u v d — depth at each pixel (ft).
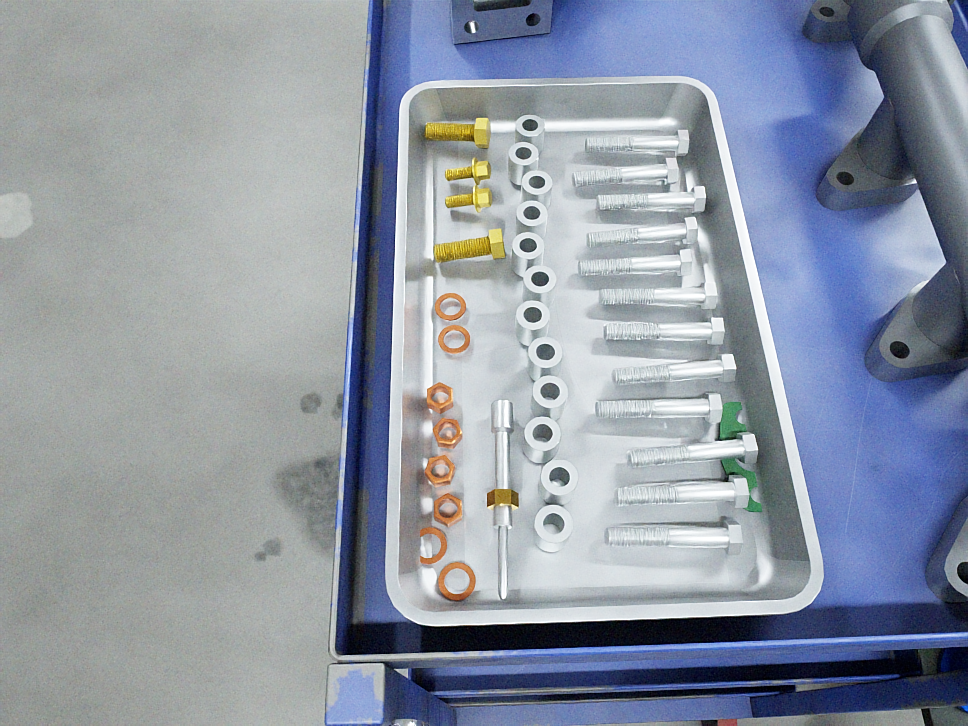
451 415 1.339
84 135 5.345
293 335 4.597
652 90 1.597
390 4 1.841
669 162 1.529
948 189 1.266
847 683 3.698
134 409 4.373
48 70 5.647
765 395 1.277
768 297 1.455
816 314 1.438
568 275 1.474
